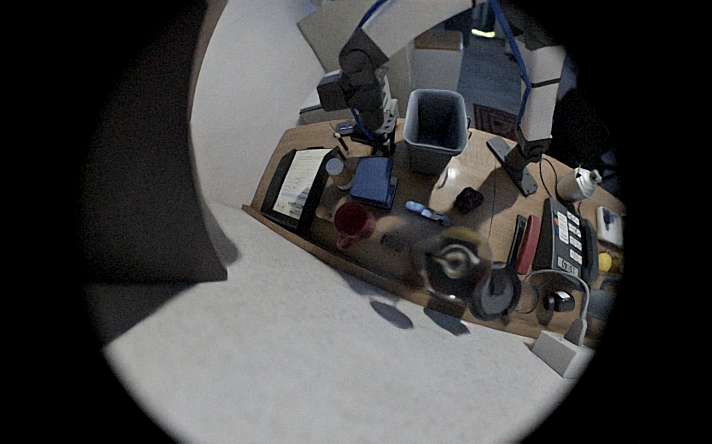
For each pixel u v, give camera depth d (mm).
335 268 326
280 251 290
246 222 403
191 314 54
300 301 146
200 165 378
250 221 444
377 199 314
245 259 180
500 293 104
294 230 475
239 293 108
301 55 496
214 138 387
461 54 450
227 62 253
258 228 401
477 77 967
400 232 332
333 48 497
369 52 103
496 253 222
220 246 173
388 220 350
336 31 378
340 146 466
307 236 446
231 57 251
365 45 94
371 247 355
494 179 246
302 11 286
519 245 191
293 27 337
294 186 510
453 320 191
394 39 81
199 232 81
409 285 275
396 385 62
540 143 105
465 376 64
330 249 391
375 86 164
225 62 247
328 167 327
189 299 63
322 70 676
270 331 84
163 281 53
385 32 74
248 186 625
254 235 314
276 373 52
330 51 521
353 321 141
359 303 191
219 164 452
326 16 287
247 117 473
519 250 180
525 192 193
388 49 95
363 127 250
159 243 51
